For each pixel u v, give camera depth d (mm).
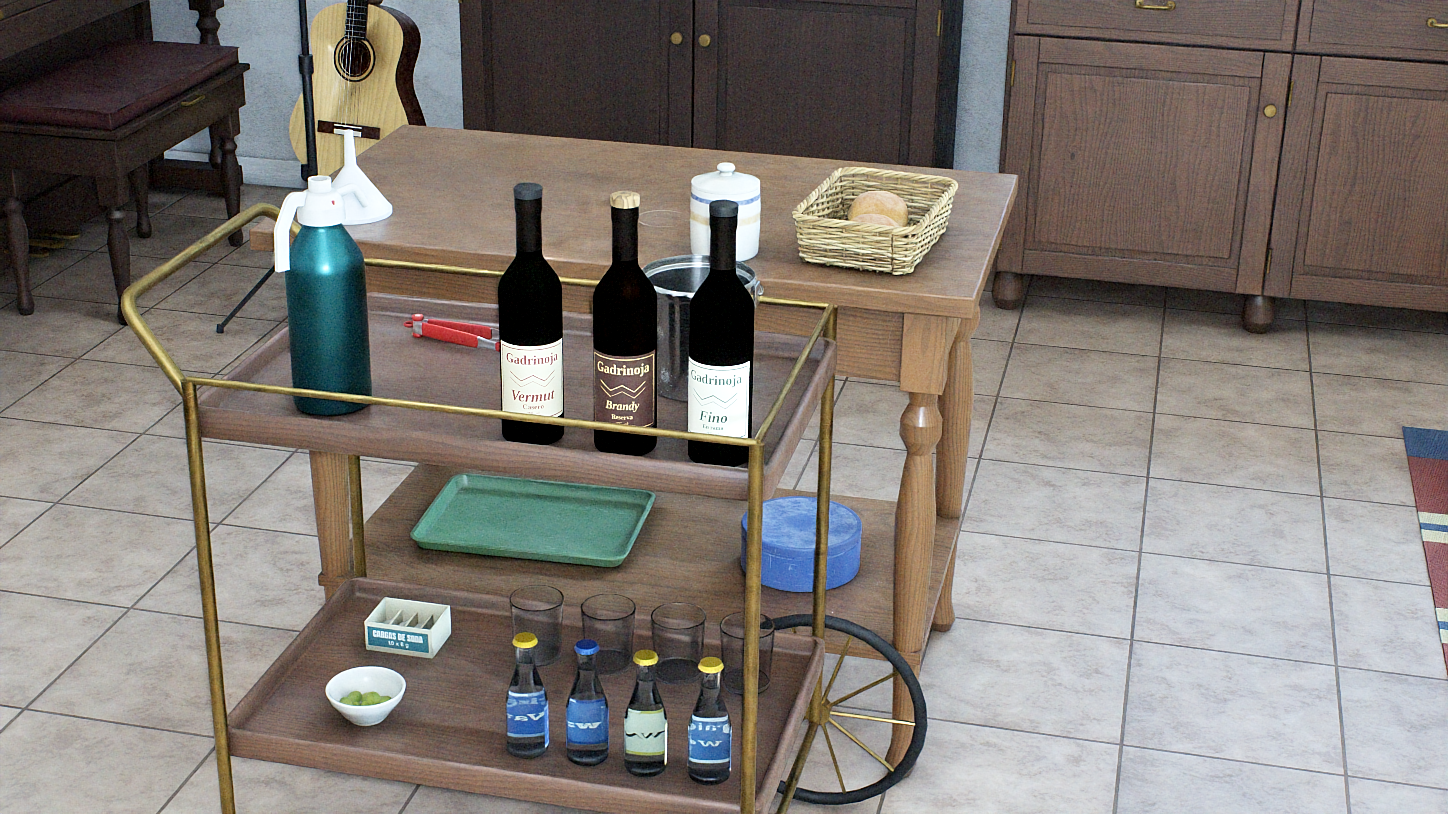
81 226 5434
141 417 4269
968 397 3308
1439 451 4213
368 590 2978
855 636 2873
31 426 4216
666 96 4970
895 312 2784
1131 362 4658
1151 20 4584
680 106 4965
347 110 5237
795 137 4928
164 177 5698
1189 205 4729
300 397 2469
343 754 2562
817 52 4836
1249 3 4520
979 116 5261
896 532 2919
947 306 2713
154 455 4094
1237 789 3057
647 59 4940
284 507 3886
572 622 2916
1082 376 4574
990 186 3173
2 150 4624
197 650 3383
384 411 2487
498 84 5054
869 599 3130
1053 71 4689
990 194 3134
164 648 3387
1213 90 4616
